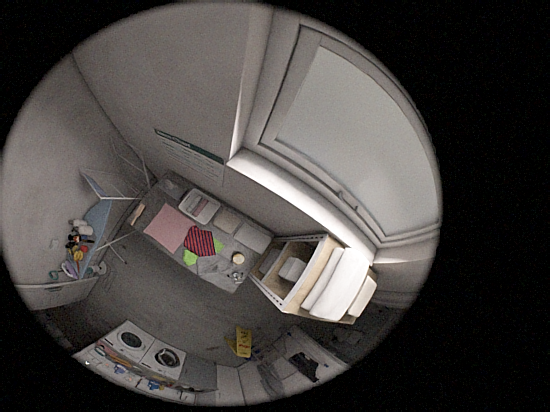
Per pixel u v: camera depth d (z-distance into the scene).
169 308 1.477
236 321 1.433
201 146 0.523
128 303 1.435
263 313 1.472
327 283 0.352
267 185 0.480
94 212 1.001
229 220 0.957
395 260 0.206
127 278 1.581
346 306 0.247
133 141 0.981
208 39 0.098
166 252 0.934
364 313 0.901
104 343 0.442
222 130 0.373
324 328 1.209
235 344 1.112
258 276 0.999
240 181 0.612
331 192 0.426
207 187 0.978
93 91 0.400
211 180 0.800
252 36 0.076
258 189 0.579
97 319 1.160
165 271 1.661
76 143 0.615
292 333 1.174
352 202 0.389
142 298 1.496
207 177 0.793
